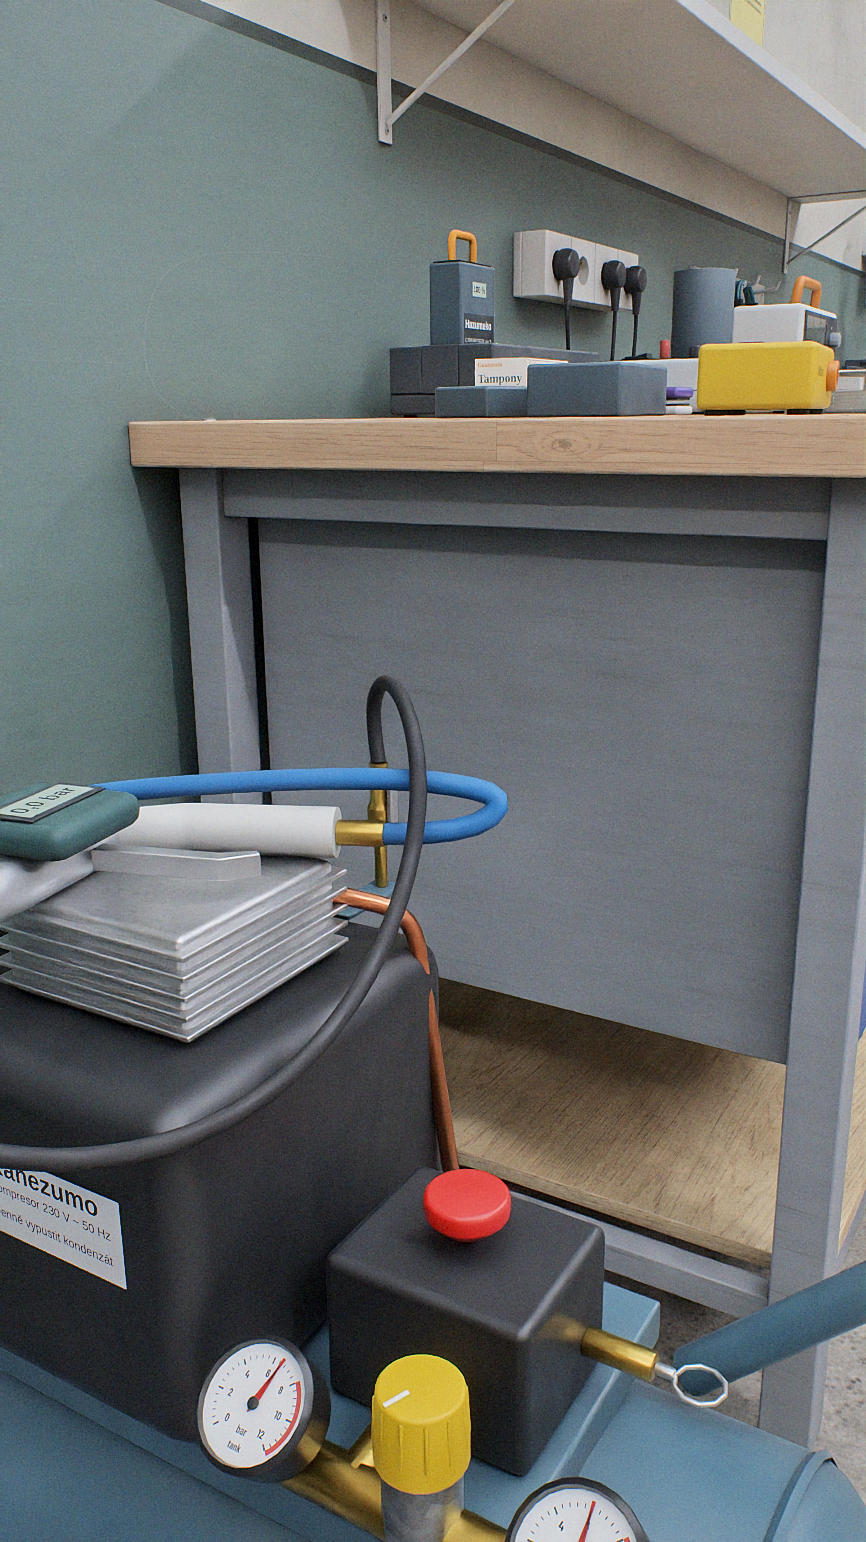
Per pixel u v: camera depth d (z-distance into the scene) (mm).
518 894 1111
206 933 570
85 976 596
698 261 2277
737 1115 1274
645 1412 626
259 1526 586
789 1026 956
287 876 629
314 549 1133
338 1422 584
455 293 1294
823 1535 558
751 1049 1029
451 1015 1493
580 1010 1107
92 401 1073
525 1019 1481
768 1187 1155
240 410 1241
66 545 1070
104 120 1043
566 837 1070
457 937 1158
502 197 1631
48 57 985
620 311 2007
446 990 1558
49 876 588
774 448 823
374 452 984
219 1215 541
